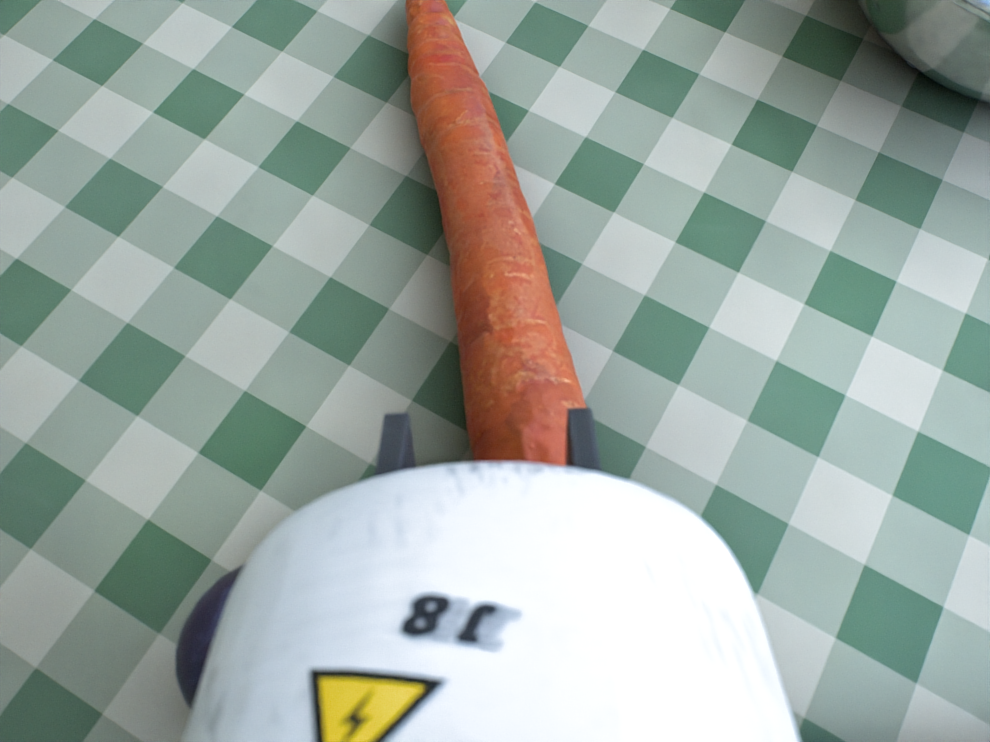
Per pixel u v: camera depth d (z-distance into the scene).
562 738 0.075
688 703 0.082
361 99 0.228
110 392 0.194
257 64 0.232
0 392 0.194
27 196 0.215
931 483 0.187
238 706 0.087
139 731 0.166
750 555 0.181
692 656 0.087
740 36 0.238
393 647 0.084
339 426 0.191
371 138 0.223
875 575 0.179
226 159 0.220
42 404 0.193
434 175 0.203
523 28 0.238
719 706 0.084
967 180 0.219
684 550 0.100
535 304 0.179
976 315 0.204
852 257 0.210
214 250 0.209
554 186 0.218
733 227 0.213
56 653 0.172
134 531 0.182
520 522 0.096
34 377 0.195
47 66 0.231
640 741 0.077
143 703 0.168
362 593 0.091
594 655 0.083
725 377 0.197
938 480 0.188
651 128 0.225
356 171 0.219
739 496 0.186
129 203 0.214
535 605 0.087
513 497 0.100
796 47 0.236
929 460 0.189
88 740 0.166
